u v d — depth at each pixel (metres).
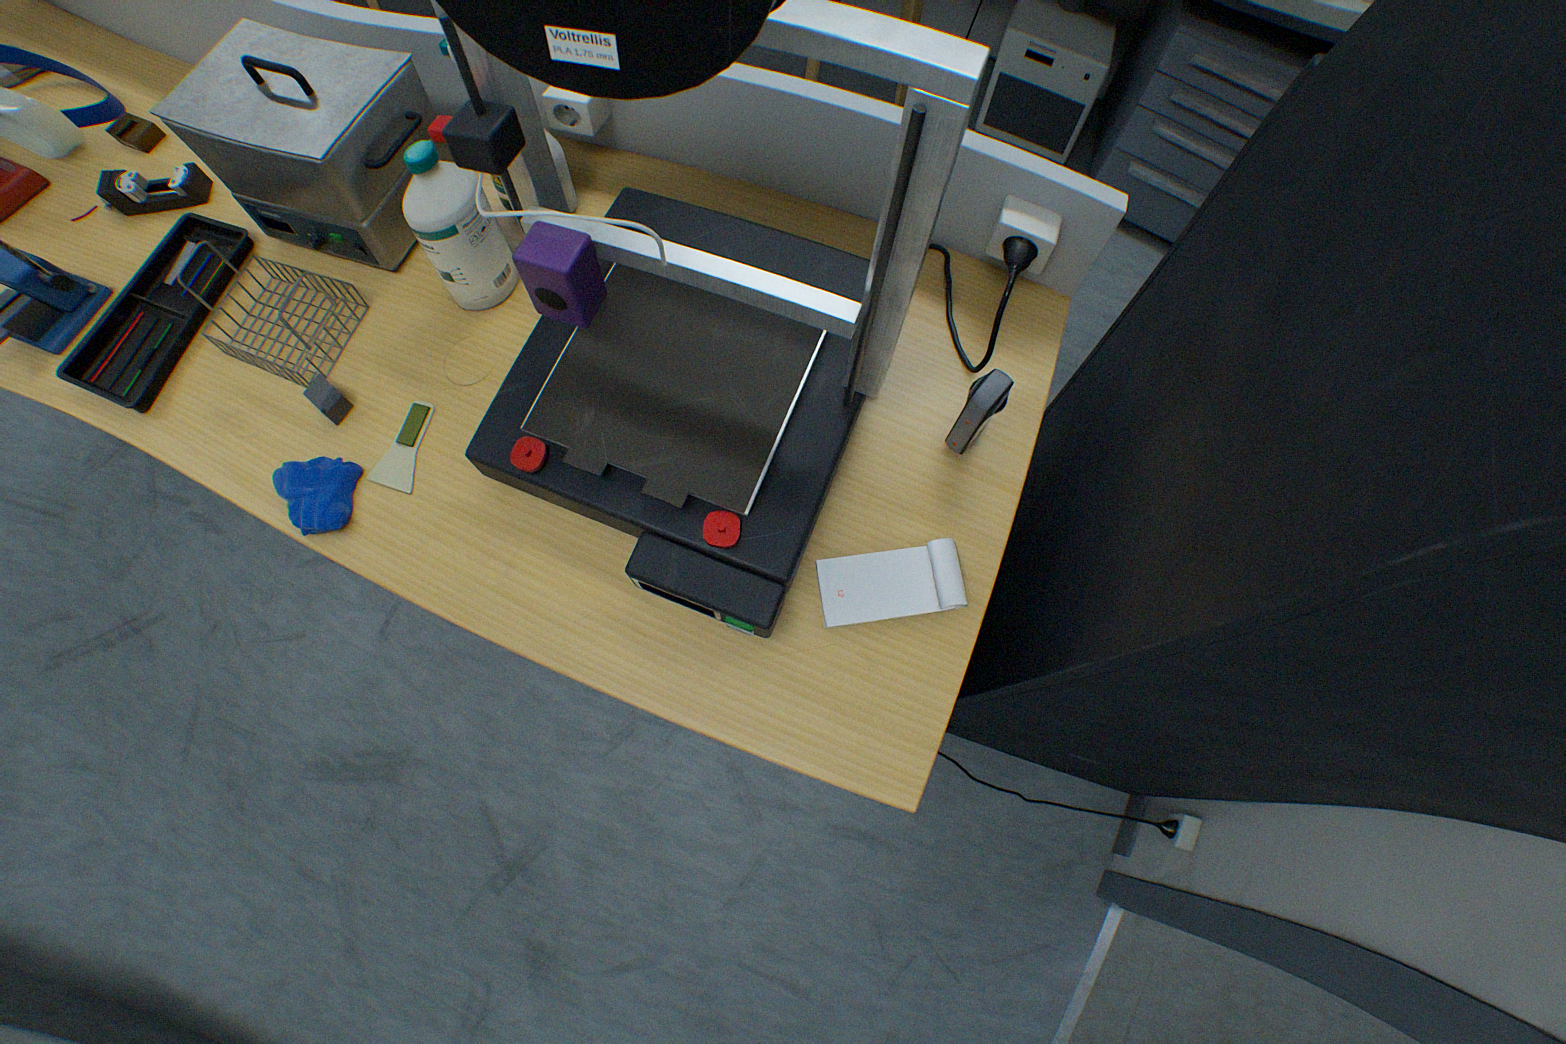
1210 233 0.615
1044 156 1.989
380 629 1.582
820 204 0.858
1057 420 1.060
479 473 0.748
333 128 0.610
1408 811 0.689
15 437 1.685
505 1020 1.342
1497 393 0.227
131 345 0.783
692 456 0.661
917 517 0.750
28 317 0.755
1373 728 0.465
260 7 0.772
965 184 0.736
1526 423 0.213
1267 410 0.426
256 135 0.609
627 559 0.728
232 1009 1.303
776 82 0.702
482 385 0.777
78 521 1.619
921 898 1.462
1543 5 0.290
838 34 0.337
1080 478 0.840
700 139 0.815
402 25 0.739
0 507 1.623
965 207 0.769
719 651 0.706
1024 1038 1.363
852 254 0.757
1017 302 0.828
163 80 0.929
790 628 0.715
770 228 0.762
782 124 0.748
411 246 0.816
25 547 1.592
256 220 0.780
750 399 0.678
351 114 0.615
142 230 0.843
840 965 1.416
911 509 0.752
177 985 1.312
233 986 1.316
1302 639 0.374
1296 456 0.373
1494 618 0.260
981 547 0.743
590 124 0.781
